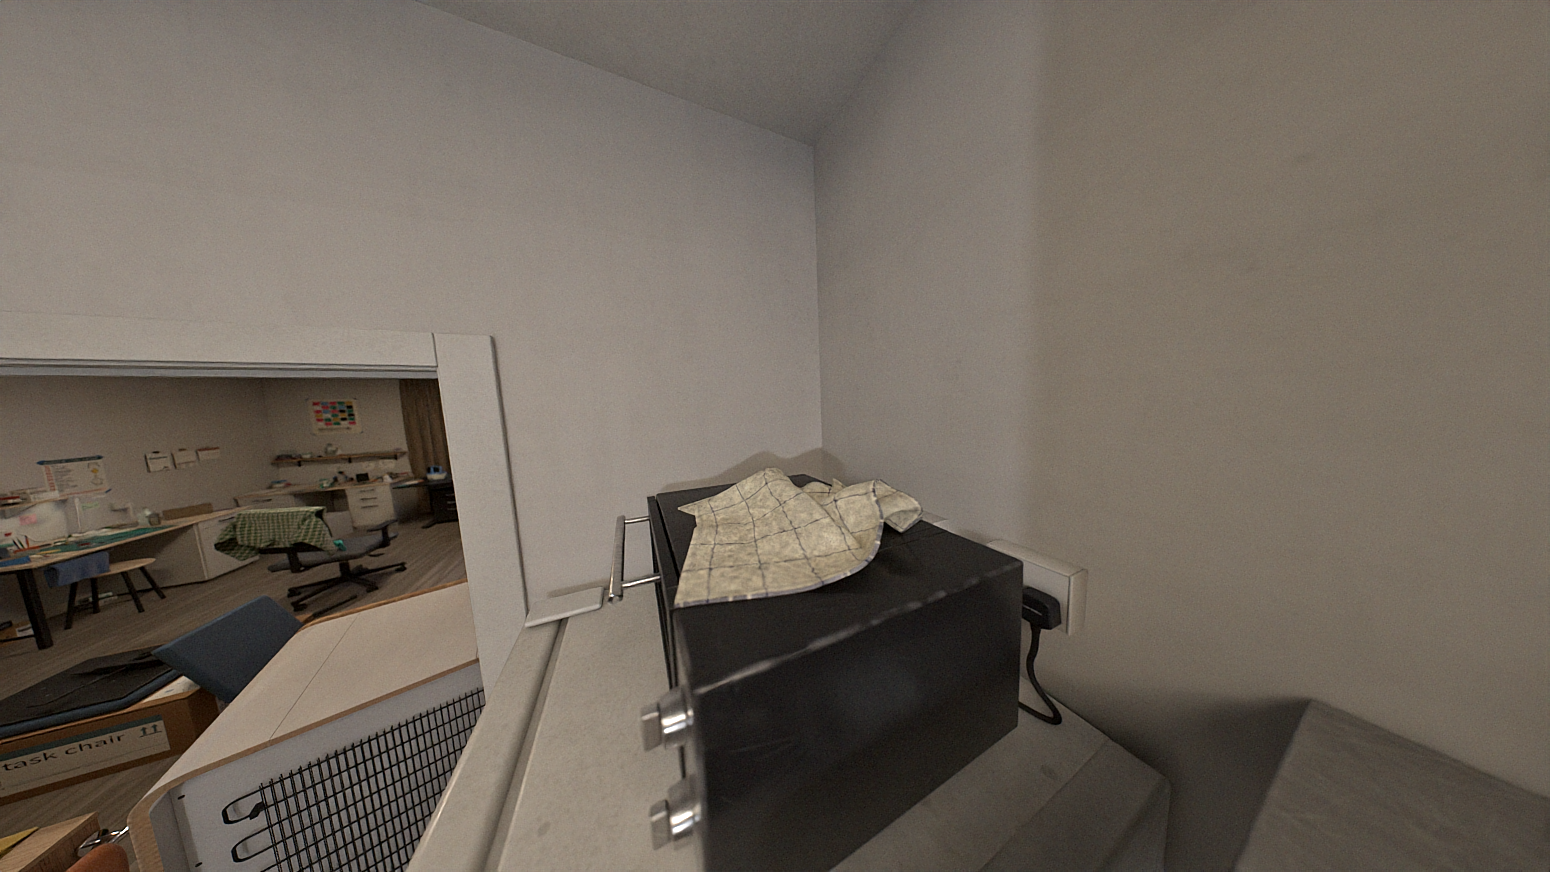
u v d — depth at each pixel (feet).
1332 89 0.662
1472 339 0.570
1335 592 0.702
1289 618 0.755
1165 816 0.870
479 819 0.838
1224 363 0.808
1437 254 0.589
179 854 1.866
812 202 2.368
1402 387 0.625
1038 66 1.102
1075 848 0.751
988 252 1.299
